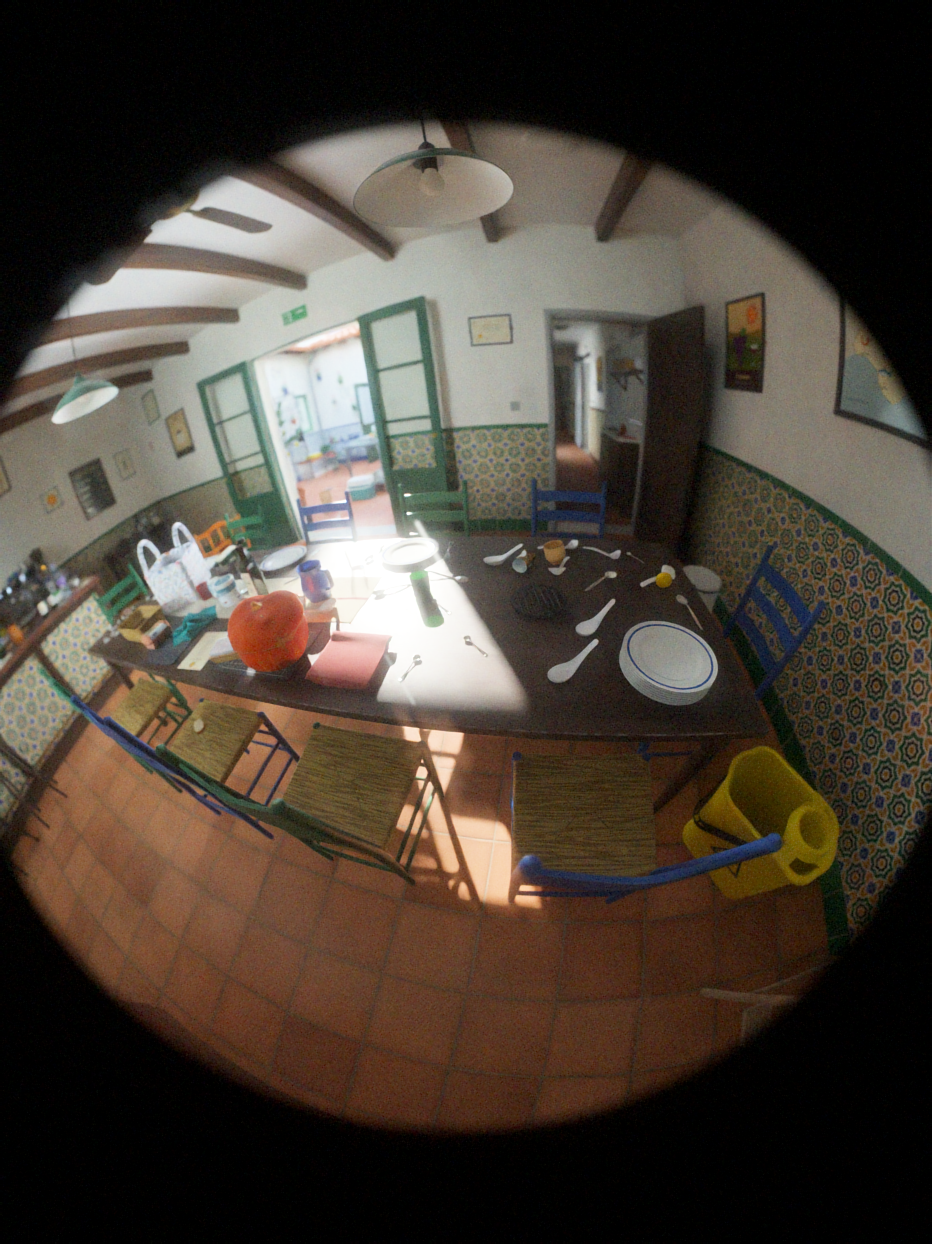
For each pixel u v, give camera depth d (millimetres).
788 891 656
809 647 1035
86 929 567
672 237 1160
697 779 1175
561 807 819
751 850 305
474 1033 574
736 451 1538
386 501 4669
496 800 1282
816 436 819
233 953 745
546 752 1430
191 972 626
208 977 632
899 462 401
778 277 565
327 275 1868
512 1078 419
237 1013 541
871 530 619
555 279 1727
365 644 943
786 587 809
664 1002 530
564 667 815
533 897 952
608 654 844
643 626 822
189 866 1017
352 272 1854
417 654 917
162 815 1206
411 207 440
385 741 1056
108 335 1149
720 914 714
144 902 815
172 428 2997
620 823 750
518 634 947
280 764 1487
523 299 1902
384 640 937
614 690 749
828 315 427
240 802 480
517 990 688
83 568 2707
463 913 933
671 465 2067
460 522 3378
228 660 979
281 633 828
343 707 801
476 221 1381
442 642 955
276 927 867
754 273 703
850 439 619
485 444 2815
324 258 1639
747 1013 275
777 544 1269
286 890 997
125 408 2759
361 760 1004
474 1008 649
